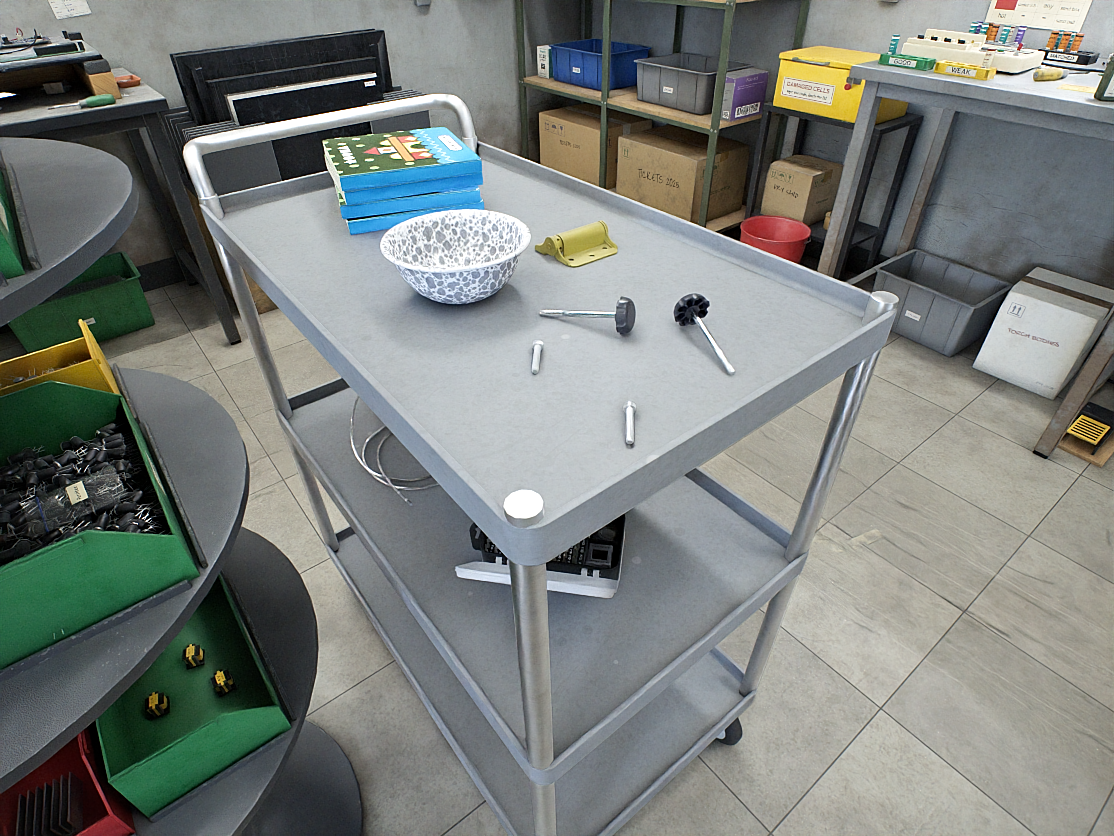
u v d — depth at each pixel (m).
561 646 0.727
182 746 0.573
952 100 1.518
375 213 0.798
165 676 0.702
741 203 2.782
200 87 2.048
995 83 1.448
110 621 0.457
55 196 0.434
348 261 0.737
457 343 0.590
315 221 0.838
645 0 2.313
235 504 0.557
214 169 2.049
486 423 0.496
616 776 0.940
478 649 0.726
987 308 2.017
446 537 0.859
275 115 2.113
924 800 1.036
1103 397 1.883
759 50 2.495
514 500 0.389
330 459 0.987
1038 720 1.134
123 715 0.661
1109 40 1.679
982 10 1.877
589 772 0.945
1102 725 1.122
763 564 0.813
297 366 2.097
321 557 1.466
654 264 0.714
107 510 0.512
